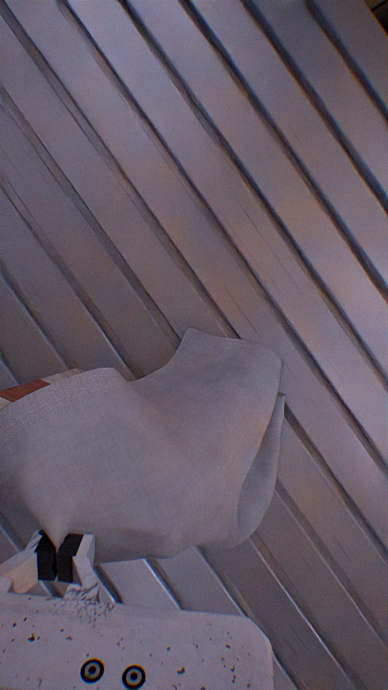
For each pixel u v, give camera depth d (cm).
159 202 42.5
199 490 24.6
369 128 42.3
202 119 43.4
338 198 42.5
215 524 27.7
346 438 43.3
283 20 41.9
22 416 24.2
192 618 18.2
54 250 43.8
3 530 43.7
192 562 43.7
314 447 44.5
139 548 24.6
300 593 43.8
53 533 22.5
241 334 42.9
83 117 43.4
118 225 42.6
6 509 43.5
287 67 43.3
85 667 16.0
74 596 19.6
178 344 44.2
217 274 42.7
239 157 42.4
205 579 43.8
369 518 43.6
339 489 44.7
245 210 42.5
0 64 42.1
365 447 44.5
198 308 42.9
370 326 42.9
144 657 16.5
